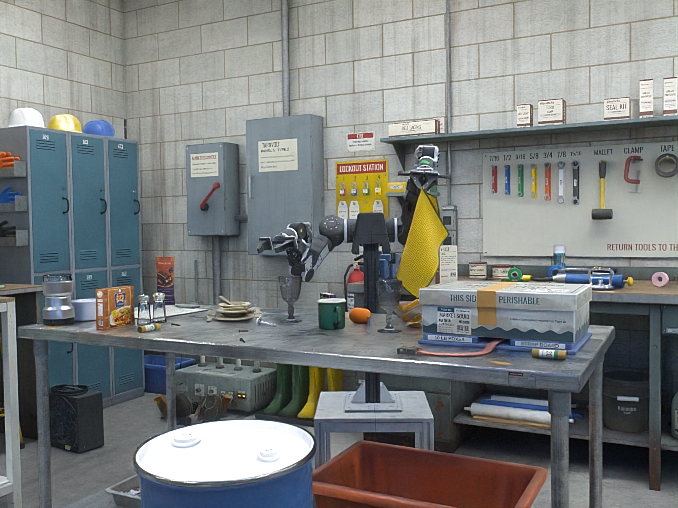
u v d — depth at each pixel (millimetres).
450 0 3993
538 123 3592
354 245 2641
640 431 3177
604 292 3004
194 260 4927
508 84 3855
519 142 3839
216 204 4637
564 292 1651
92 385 4365
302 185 4319
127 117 5215
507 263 3898
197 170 4701
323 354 1686
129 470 3329
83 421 3591
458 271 4013
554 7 3722
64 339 2117
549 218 3765
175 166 5013
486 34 3902
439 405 3429
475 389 3789
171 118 5013
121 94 5178
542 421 3298
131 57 5172
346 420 2524
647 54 3517
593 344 1747
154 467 1432
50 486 2256
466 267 3990
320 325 2056
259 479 1339
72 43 4768
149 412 4359
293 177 4348
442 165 4056
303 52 4469
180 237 5018
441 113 4046
